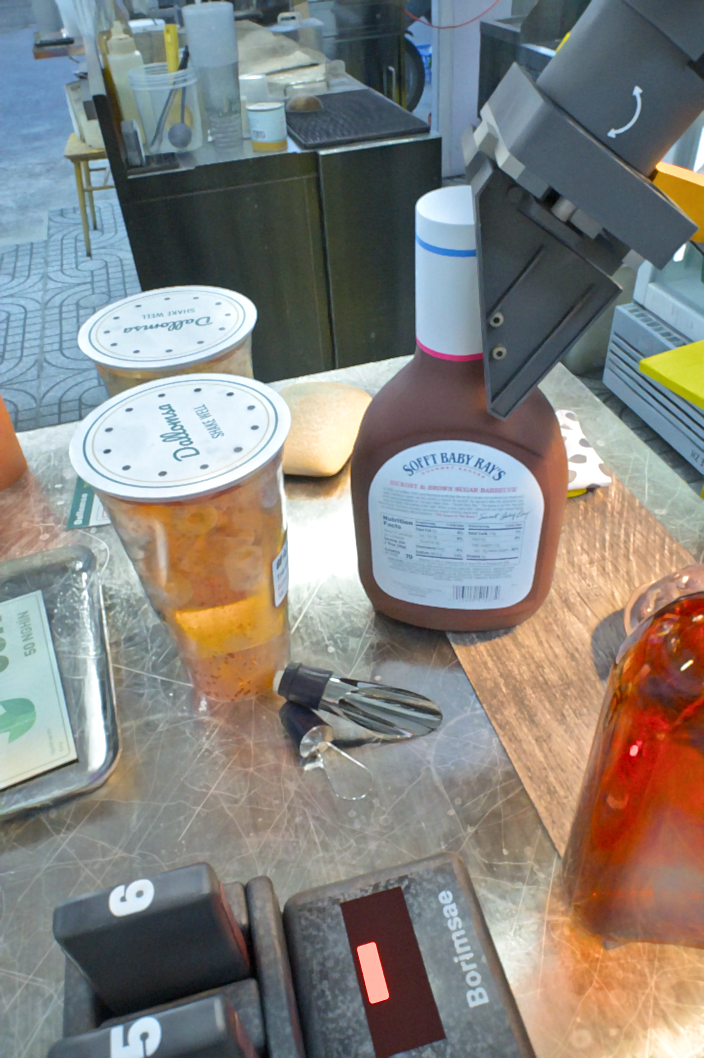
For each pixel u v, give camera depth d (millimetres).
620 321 2117
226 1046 207
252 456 317
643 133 268
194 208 1542
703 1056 284
